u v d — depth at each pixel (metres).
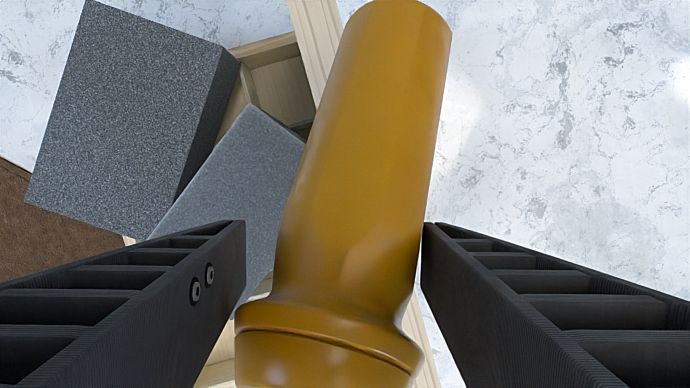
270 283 0.460
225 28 0.471
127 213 0.355
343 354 0.071
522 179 0.476
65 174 0.352
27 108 0.482
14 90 0.481
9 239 0.489
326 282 0.080
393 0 0.116
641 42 0.463
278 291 0.083
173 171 0.353
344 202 0.086
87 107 0.349
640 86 0.466
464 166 0.477
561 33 0.464
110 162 0.352
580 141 0.472
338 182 0.089
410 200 0.090
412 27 0.110
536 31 0.464
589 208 0.477
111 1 0.471
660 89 0.466
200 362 0.067
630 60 0.465
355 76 0.103
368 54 0.107
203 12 0.470
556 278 0.061
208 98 0.355
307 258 0.083
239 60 0.421
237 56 0.413
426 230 0.095
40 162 0.351
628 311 0.051
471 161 0.476
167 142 0.352
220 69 0.359
